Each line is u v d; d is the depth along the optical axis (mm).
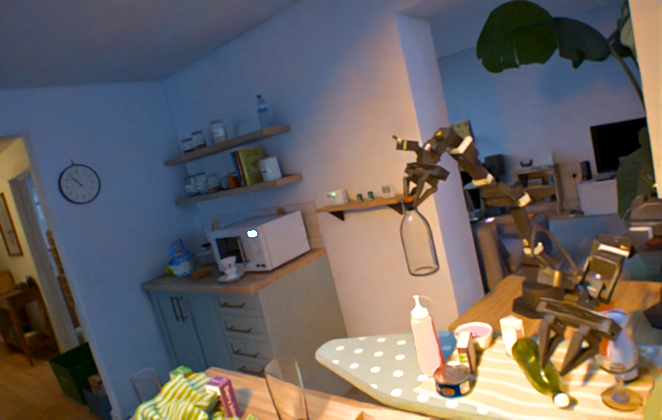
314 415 962
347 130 2301
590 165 5310
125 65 2616
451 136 1110
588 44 2363
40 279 4472
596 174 5211
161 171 3141
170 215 3160
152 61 2684
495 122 5889
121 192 2899
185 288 2539
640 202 956
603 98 5035
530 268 1389
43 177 2529
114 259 2817
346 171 2375
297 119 2497
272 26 2436
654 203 931
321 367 2483
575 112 5264
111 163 2865
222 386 989
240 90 2726
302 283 2432
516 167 5871
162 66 2851
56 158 2597
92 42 2092
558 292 1335
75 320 4885
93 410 3083
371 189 2302
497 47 2301
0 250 5330
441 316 2237
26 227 4414
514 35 2346
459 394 942
